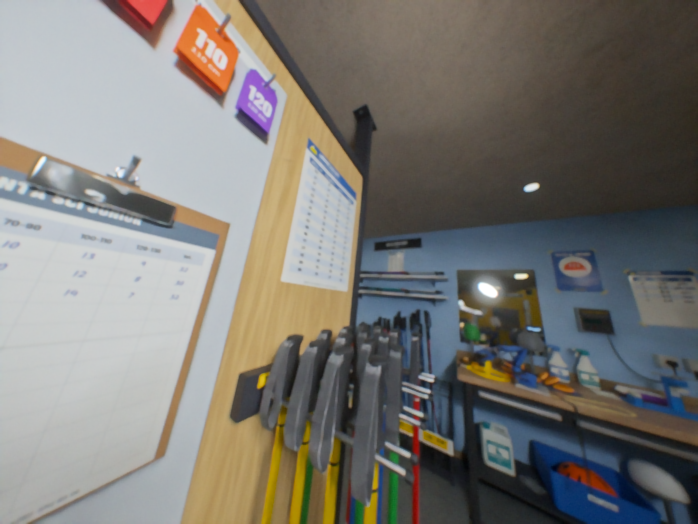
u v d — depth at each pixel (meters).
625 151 0.987
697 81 0.684
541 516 1.227
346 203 0.665
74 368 0.162
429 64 0.710
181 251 0.229
